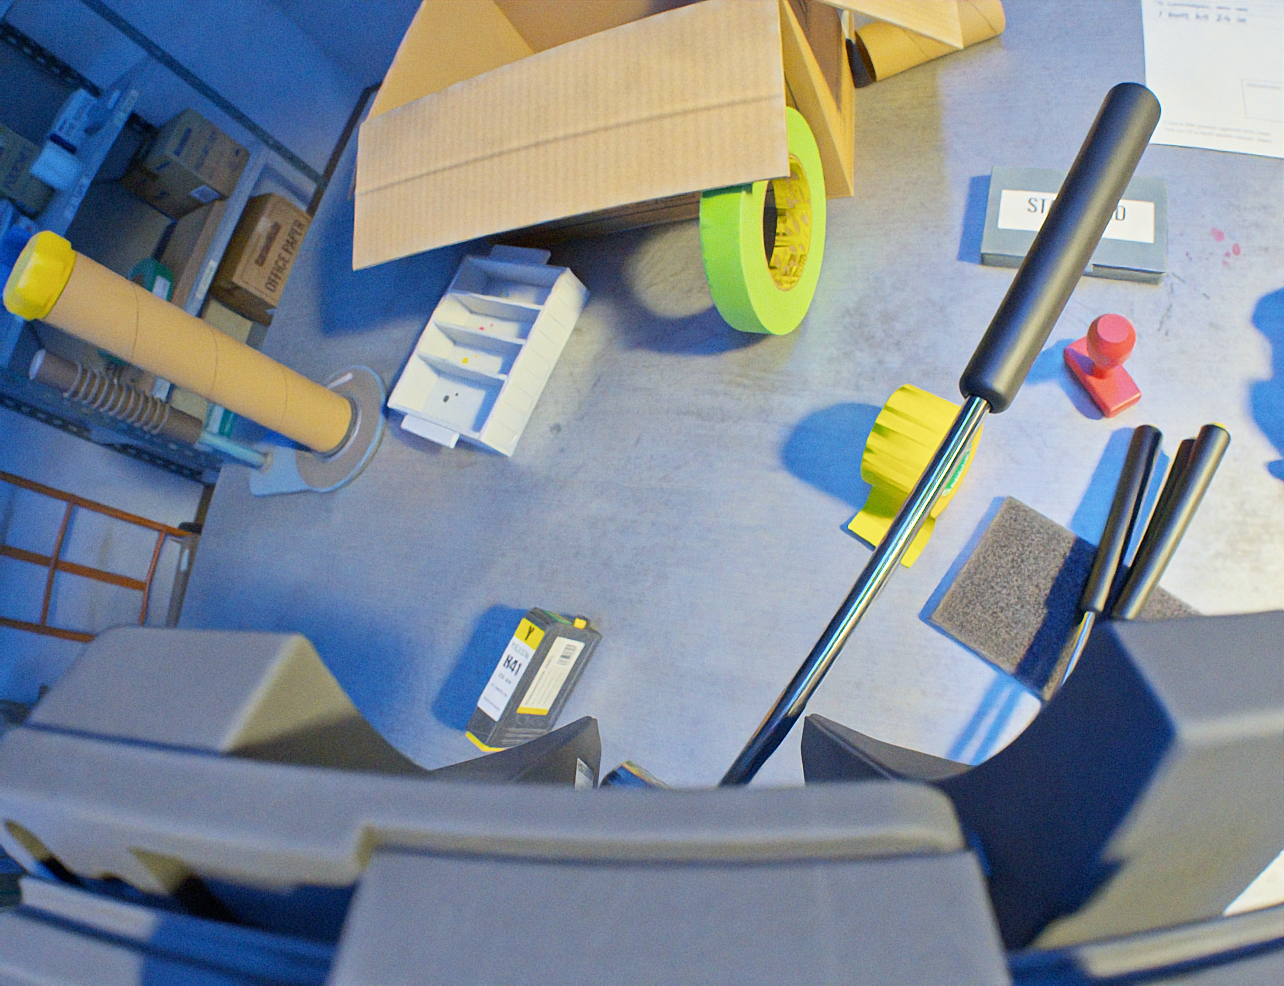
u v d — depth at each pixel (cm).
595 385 50.1
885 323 41.9
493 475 51.8
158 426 53.5
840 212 45.5
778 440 42.8
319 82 227.8
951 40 32.3
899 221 43.4
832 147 41.3
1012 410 37.1
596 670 43.6
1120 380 33.5
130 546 187.1
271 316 201.1
